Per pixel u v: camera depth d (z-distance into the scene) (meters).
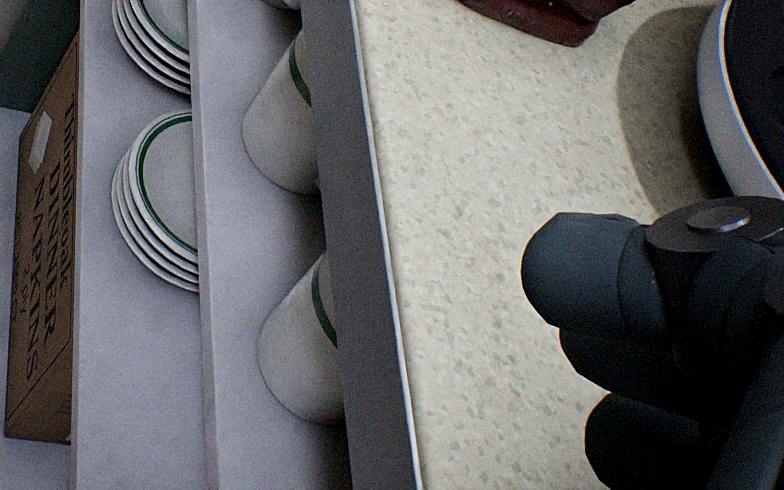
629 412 0.179
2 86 1.361
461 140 0.473
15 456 1.179
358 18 0.493
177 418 0.934
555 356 0.433
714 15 0.514
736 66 0.485
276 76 0.757
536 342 0.433
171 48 1.059
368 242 0.445
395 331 0.417
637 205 0.493
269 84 0.766
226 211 0.761
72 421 0.913
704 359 0.130
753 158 0.465
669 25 0.570
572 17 0.524
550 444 0.411
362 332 0.436
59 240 1.141
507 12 0.515
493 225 0.455
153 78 1.107
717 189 0.518
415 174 0.454
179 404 0.941
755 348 0.114
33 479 1.174
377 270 0.435
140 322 0.967
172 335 0.972
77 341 0.941
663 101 0.537
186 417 0.938
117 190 0.990
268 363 0.695
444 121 0.475
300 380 0.676
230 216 0.760
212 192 0.764
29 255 1.231
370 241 0.444
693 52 0.565
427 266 0.432
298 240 0.770
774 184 0.460
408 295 0.422
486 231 0.452
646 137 0.519
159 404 0.935
